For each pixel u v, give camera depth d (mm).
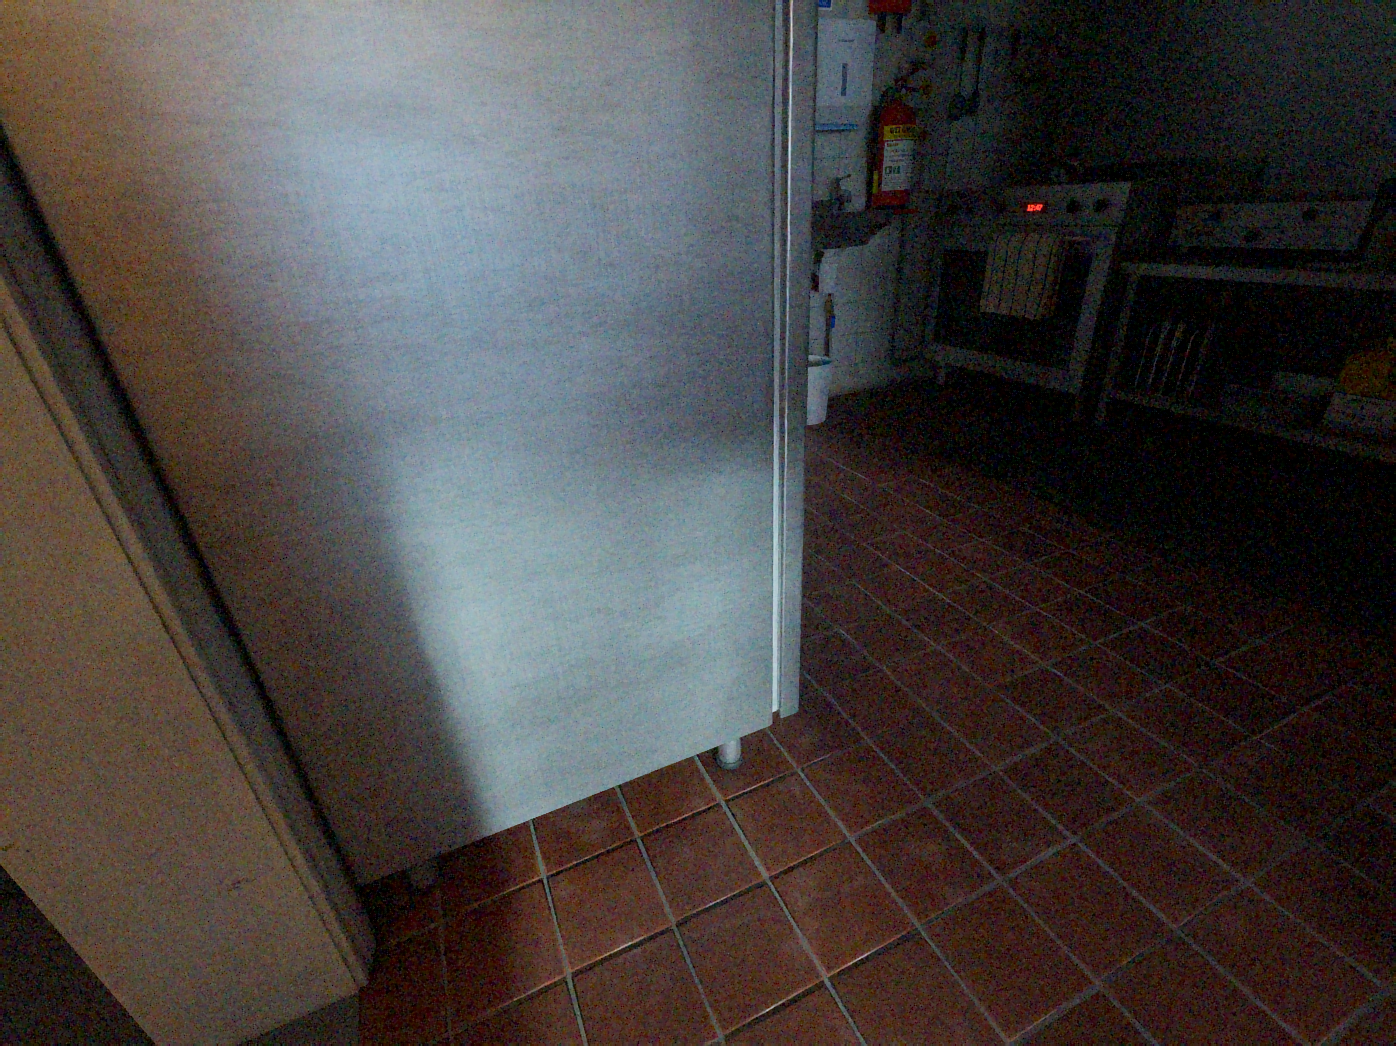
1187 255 2327
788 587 979
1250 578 1586
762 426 839
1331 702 1216
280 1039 808
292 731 739
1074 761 1126
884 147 2657
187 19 479
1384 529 1760
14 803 585
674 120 646
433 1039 801
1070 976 822
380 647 743
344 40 520
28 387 475
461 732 836
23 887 623
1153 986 806
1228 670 1310
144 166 501
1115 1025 772
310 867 754
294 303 577
